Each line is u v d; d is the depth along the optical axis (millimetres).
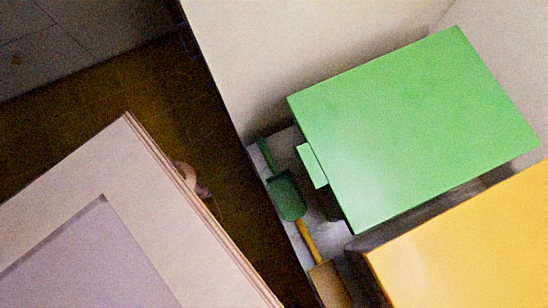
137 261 491
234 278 482
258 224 1262
